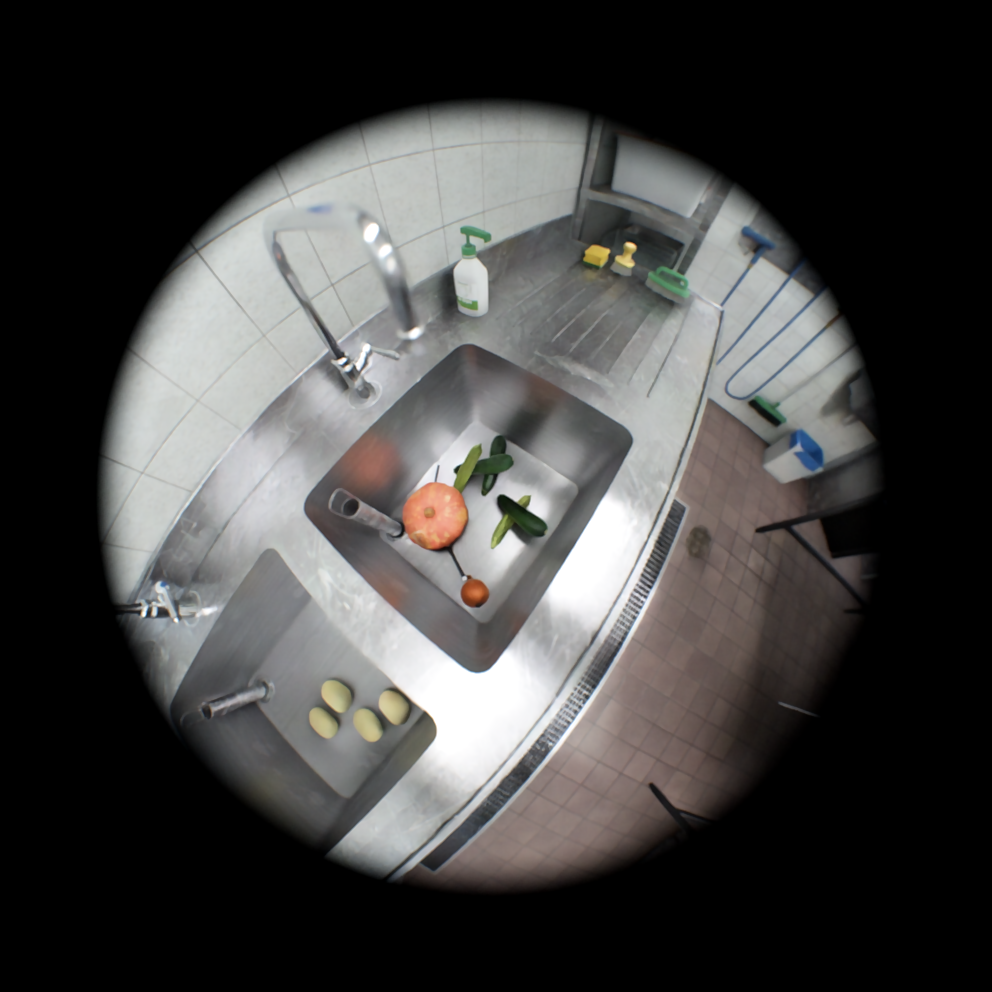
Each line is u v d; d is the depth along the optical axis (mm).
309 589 341
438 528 580
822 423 1004
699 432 1446
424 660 311
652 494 388
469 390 652
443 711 287
